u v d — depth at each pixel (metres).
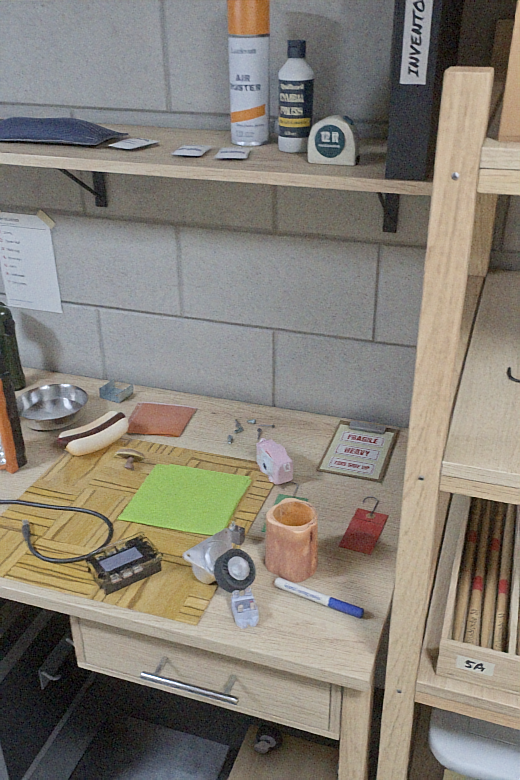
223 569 1.120
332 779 1.781
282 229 1.459
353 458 1.462
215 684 1.158
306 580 1.183
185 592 1.159
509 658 0.960
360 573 1.195
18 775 1.645
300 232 1.450
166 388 1.723
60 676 1.677
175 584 1.174
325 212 1.416
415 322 1.459
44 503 1.356
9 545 1.259
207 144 1.295
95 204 1.564
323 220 1.424
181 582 1.178
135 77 1.415
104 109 1.463
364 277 1.450
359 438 1.522
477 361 1.048
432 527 0.885
